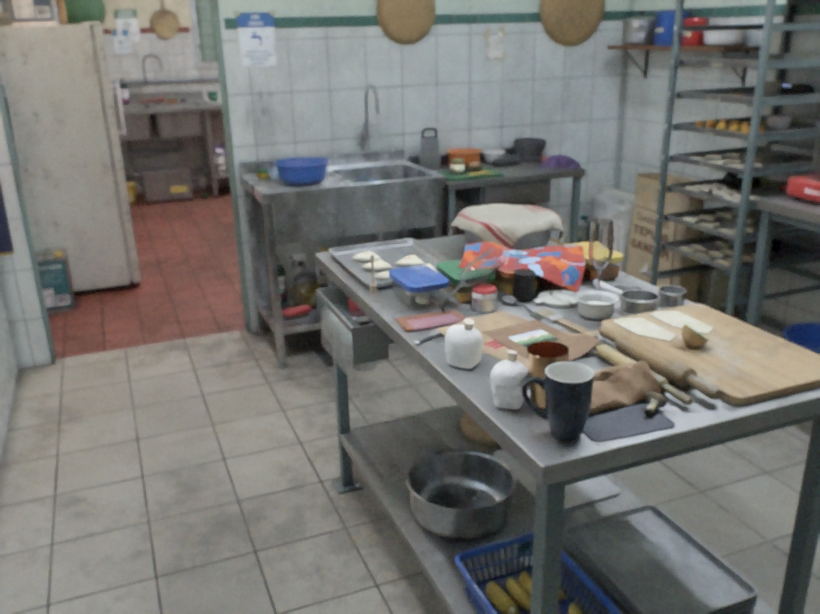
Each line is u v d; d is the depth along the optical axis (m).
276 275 3.542
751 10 3.602
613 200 4.364
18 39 4.236
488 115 4.266
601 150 4.619
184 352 3.911
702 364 1.554
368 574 2.285
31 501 2.685
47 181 4.517
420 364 1.702
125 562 2.362
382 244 2.490
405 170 4.042
